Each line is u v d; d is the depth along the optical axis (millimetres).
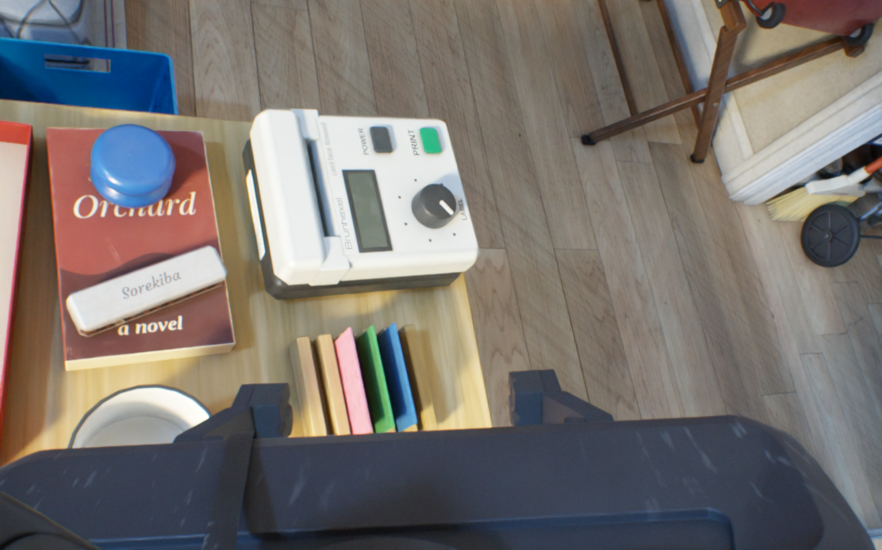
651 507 159
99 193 519
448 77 1748
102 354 487
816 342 1956
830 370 1938
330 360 550
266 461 179
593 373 1607
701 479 167
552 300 1634
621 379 1634
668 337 1739
